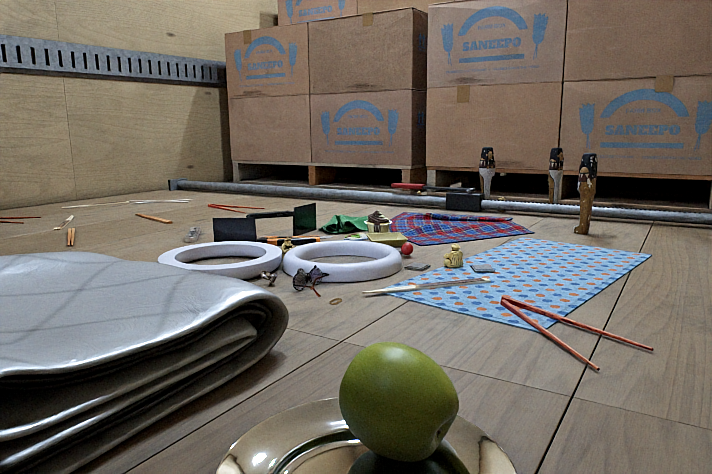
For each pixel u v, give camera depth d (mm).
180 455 463
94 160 2210
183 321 554
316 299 881
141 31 2331
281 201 2056
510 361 641
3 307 577
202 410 537
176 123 2539
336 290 928
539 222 1552
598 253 1161
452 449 451
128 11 2269
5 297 602
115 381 488
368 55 2194
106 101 2228
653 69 1670
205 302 588
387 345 451
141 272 680
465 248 1234
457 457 441
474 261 1105
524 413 524
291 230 1474
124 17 2256
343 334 731
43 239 1391
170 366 526
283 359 654
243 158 2671
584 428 497
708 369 612
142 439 487
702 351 660
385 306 843
